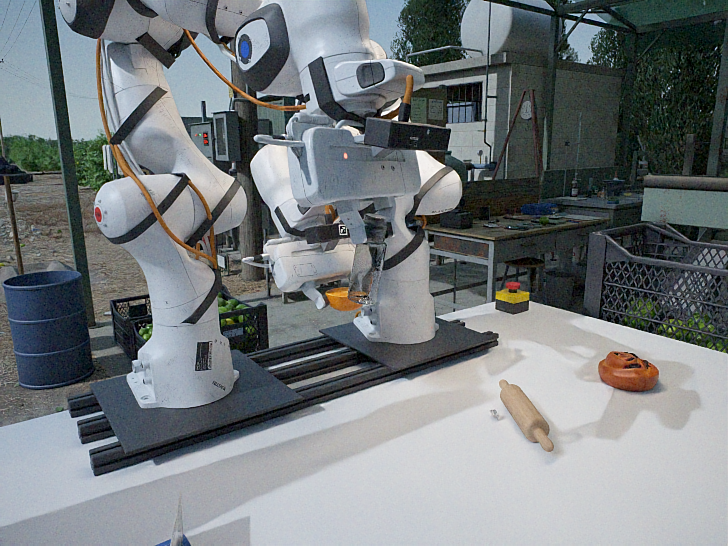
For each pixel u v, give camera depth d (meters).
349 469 0.802
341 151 0.555
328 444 0.870
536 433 0.847
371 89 0.544
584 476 0.780
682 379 1.098
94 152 14.995
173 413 0.900
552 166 7.509
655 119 10.703
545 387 1.067
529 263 4.084
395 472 0.794
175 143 0.890
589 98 7.760
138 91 0.877
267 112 12.187
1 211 11.791
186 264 0.879
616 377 1.046
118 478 0.785
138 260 0.873
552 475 0.783
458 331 1.284
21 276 3.178
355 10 0.564
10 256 6.660
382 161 0.610
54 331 3.012
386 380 1.096
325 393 1.017
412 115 5.492
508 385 0.983
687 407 0.981
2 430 0.922
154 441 0.814
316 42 0.562
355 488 0.757
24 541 0.661
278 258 0.871
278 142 0.497
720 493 0.739
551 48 6.892
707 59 9.473
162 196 0.837
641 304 1.610
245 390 0.982
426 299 1.221
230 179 0.949
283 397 0.954
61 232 8.510
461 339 1.231
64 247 7.367
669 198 1.673
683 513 0.700
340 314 4.370
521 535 0.663
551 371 1.142
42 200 14.256
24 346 2.998
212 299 0.924
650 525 0.679
